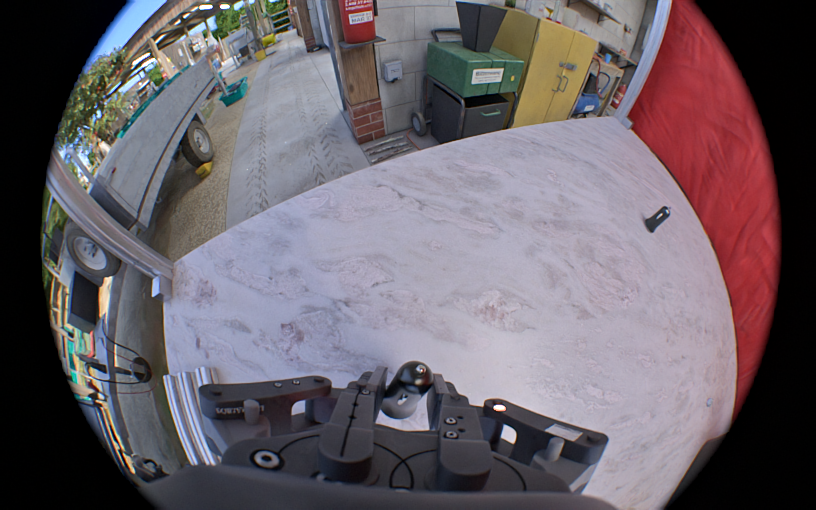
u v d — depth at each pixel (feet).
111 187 1.167
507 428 0.469
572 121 1.165
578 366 0.533
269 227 0.800
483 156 0.950
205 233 3.949
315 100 6.258
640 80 0.847
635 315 0.581
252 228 0.801
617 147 1.075
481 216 0.800
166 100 2.554
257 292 0.676
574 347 0.565
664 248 0.707
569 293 0.652
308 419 0.237
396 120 4.815
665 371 0.428
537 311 0.633
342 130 5.251
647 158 1.067
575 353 0.555
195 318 0.612
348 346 0.603
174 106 2.959
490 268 0.707
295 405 0.508
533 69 3.191
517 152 0.971
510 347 0.588
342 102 5.482
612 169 0.956
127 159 1.526
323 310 0.653
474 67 2.707
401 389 0.331
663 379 0.413
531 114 4.357
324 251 0.747
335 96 6.272
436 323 0.633
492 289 0.675
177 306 0.626
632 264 0.683
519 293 0.664
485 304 0.654
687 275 0.615
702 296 0.531
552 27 2.335
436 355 0.589
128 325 2.587
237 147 5.388
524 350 0.580
